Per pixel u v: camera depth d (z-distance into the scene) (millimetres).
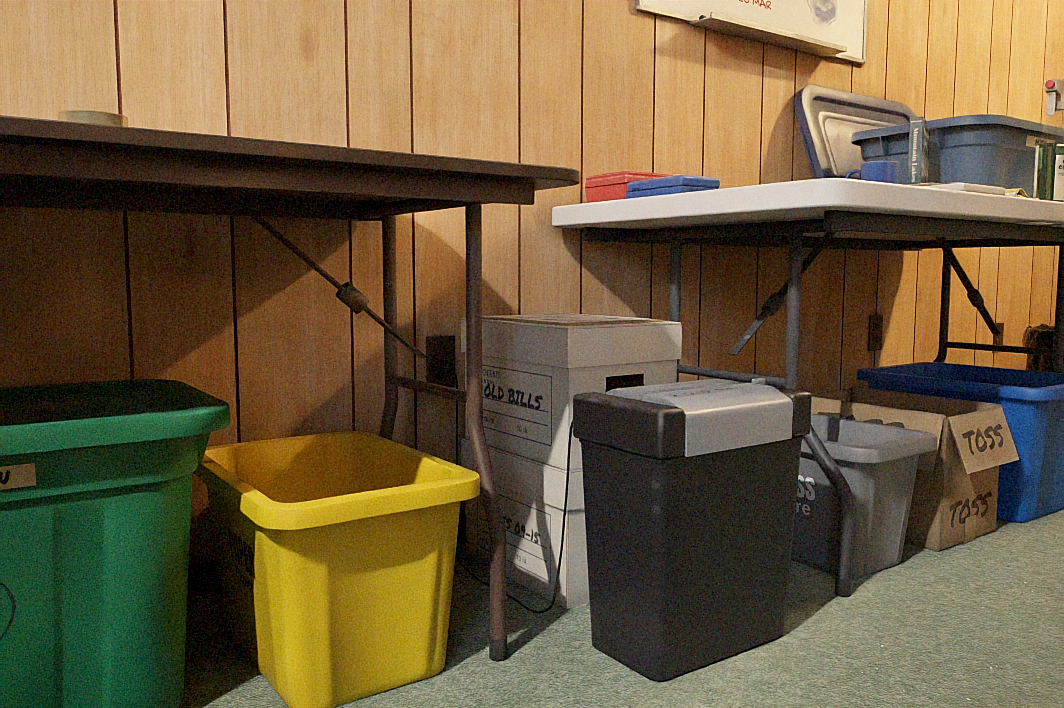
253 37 1533
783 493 1323
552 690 1196
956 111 2905
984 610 1483
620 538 1245
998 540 1872
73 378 1409
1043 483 2021
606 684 1214
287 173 1009
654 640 1209
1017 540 1873
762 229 1645
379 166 1032
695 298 2243
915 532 1831
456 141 1791
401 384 1501
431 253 1778
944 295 2502
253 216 1240
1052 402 1985
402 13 1697
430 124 1753
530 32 1876
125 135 860
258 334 1582
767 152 2362
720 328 2309
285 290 1605
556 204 1955
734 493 1255
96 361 1427
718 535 1246
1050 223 1720
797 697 1178
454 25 1766
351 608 1136
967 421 1802
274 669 1154
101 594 1021
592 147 2003
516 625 1417
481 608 1488
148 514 1035
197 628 1402
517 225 1898
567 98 1949
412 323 1765
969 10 2901
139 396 1254
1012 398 1971
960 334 3038
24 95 1338
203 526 1552
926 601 1523
